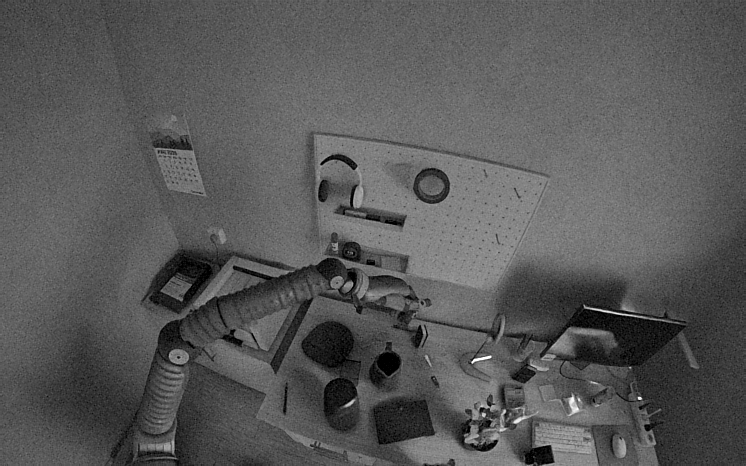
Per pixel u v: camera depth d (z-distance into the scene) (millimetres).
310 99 818
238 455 1276
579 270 950
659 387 1000
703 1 342
